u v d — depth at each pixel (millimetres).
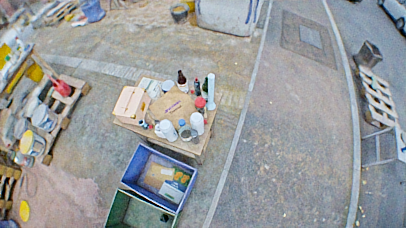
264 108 1683
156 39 2170
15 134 1179
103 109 1702
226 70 1892
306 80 1854
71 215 1210
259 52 2031
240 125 1604
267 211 1277
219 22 1991
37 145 1237
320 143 1517
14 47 2914
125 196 1216
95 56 2101
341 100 1742
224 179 1399
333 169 1397
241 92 1763
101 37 2310
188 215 1277
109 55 2082
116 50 2118
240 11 1758
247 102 1709
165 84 1010
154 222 1240
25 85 1998
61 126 1512
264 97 1739
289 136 1555
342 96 1769
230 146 1523
